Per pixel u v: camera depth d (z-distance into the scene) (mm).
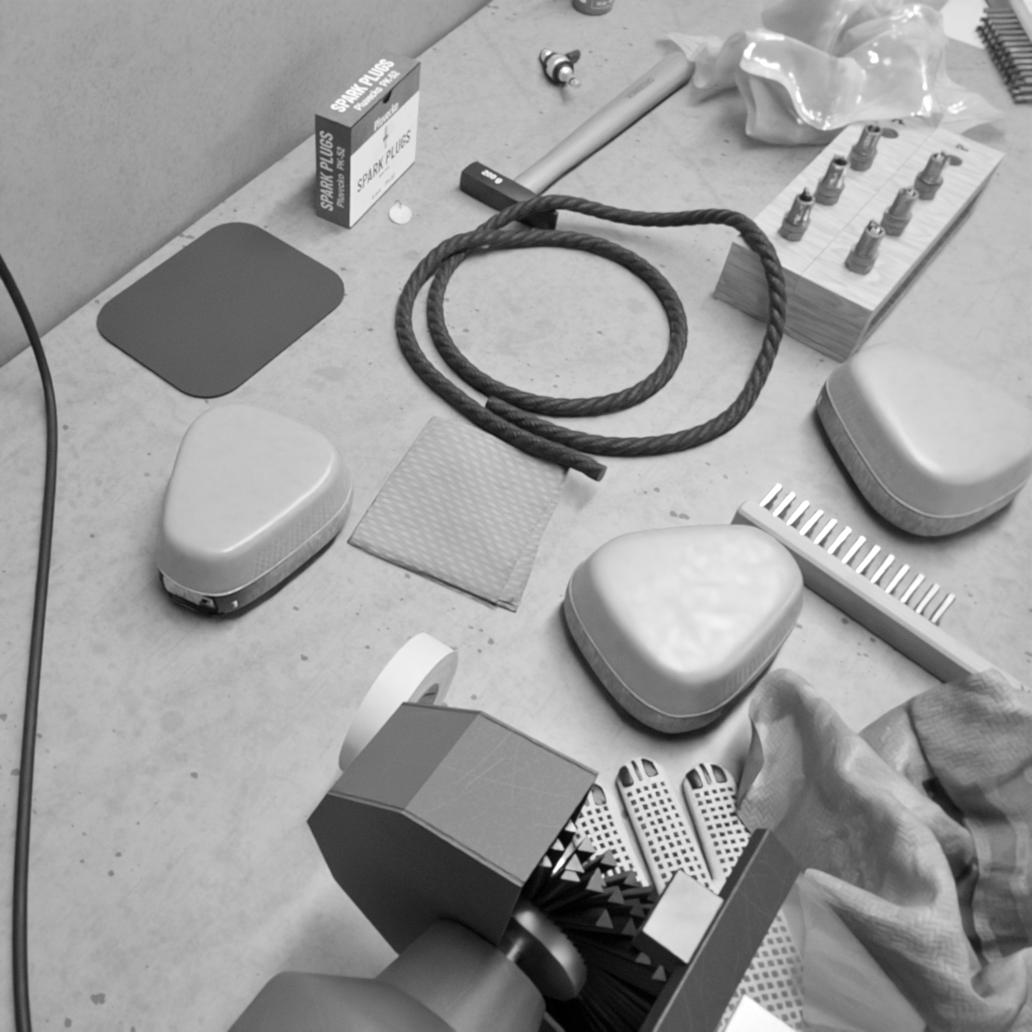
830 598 656
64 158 737
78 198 767
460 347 786
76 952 539
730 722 613
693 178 903
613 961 371
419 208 879
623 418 747
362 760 404
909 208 765
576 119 951
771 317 756
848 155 830
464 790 363
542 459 717
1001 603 660
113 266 833
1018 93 970
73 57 700
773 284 754
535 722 613
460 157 919
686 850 559
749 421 746
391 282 827
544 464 714
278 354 780
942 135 854
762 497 707
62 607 656
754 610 590
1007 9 1018
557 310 810
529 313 808
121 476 715
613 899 350
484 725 380
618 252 833
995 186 899
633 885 354
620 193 891
